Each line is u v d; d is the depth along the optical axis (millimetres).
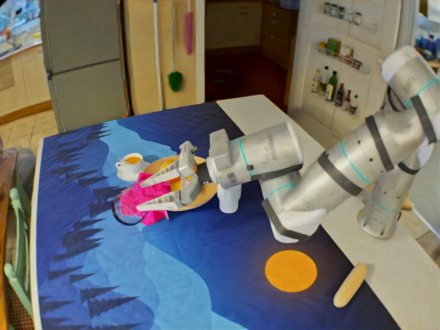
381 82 2154
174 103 2651
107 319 810
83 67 2357
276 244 1042
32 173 2154
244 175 692
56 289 863
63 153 1401
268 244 1041
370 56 2148
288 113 3341
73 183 1240
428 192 2538
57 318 788
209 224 1101
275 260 993
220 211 1150
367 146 556
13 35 3203
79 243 1009
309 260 993
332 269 966
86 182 1247
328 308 861
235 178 697
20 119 3377
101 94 2573
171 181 1167
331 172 604
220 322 828
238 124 1620
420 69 493
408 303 855
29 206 1750
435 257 1983
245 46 5003
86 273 921
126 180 1240
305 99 2968
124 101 2706
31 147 2898
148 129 1564
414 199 2462
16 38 3119
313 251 1021
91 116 2654
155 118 1649
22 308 1114
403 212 2342
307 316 843
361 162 568
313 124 2984
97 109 2640
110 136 1512
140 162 1253
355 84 2389
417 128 513
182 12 2187
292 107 3165
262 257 1001
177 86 2461
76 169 1310
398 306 850
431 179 2685
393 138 525
